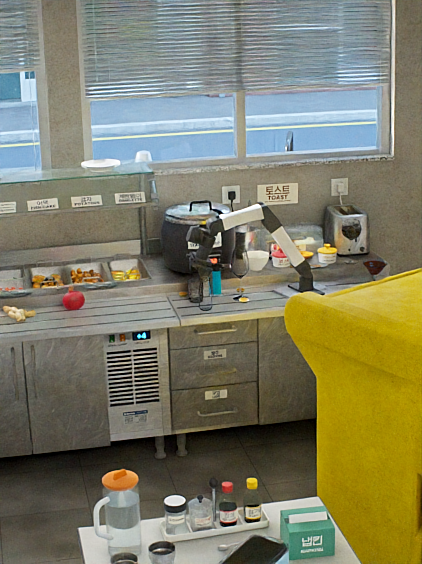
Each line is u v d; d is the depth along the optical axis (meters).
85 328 4.327
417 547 3.019
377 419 3.079
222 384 4.891
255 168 5.163
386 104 5.283
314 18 5.031
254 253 4.915
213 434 5.234
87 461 4.985
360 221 4.973
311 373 4.975
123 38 4.866
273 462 4.930
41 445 4.756
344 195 5.328
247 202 5.227
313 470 4.842
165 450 5.079
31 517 4.489
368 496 3.213
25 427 4.712
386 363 2.974
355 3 5.066
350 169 5.292
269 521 2.992
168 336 4.782
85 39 4.838
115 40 4.855
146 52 4.922
